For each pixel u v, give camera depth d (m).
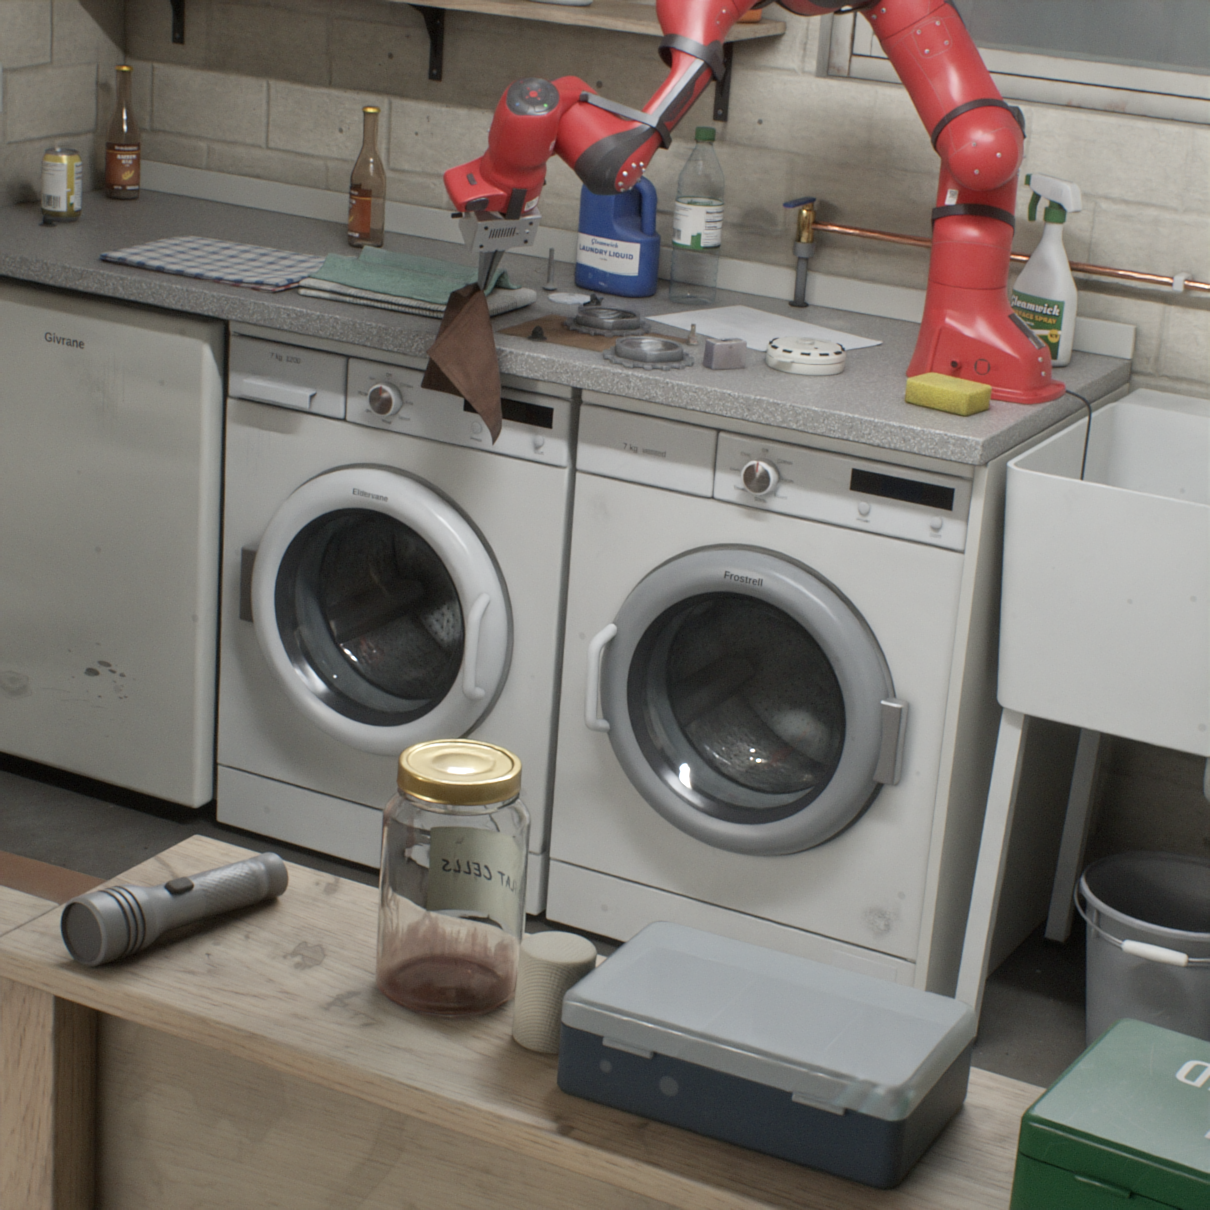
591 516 3.859
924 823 3.725
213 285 4.057
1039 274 3.900
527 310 4.042
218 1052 1.671
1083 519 3.479
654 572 3.805
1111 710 3.543
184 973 1.650
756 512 3.730
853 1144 1.456
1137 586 3.471
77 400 4.224
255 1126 1.672
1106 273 3.958
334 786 4.208
